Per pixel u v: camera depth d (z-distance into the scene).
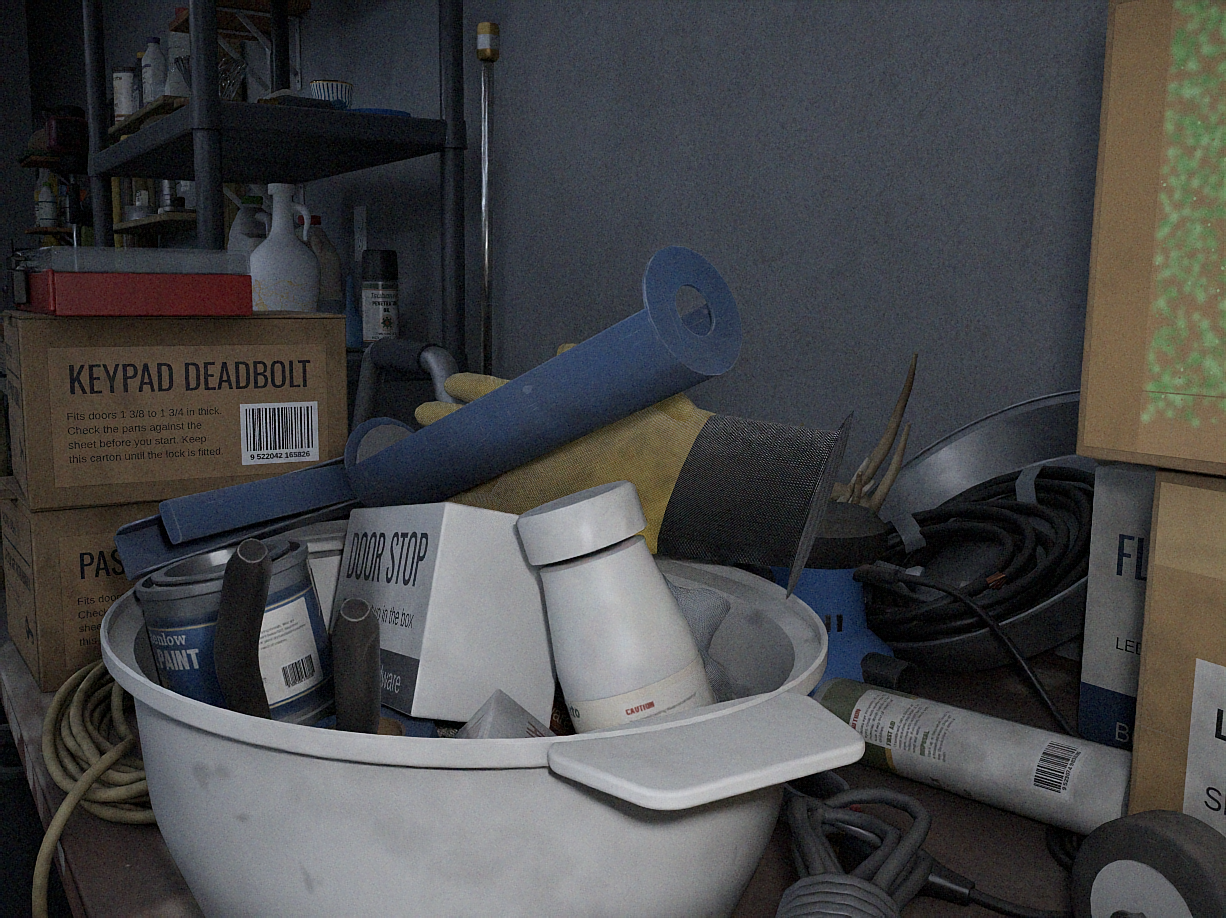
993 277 1.131
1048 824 0.654
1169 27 0.454
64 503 0.865
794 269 1.372
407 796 0.381
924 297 1.207
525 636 0.487
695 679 0.441
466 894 0.388
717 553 0.564
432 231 2.227
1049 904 0.589
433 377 1.347
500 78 1.955
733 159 1.453
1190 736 0.487
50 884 1.740
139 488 0.889
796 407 1.385
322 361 0.944
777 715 0.393
